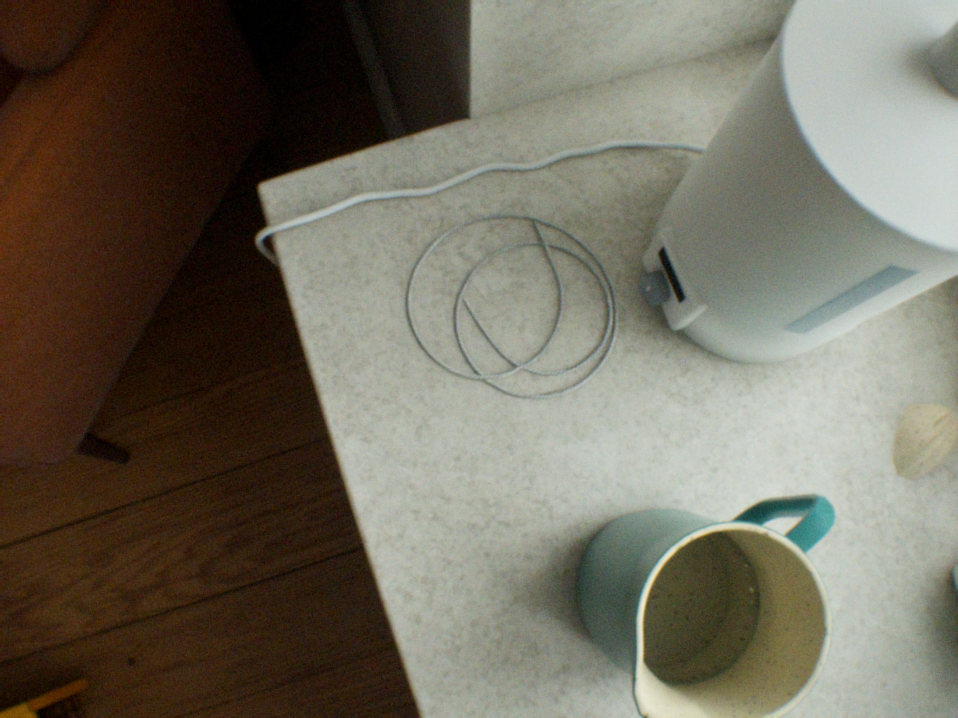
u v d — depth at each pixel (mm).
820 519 339
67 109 688
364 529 475
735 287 407
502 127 546
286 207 527
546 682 454
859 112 276
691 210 424
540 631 462
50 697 960
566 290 517
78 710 1096
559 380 501
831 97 280
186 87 847
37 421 847
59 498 1177
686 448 492
